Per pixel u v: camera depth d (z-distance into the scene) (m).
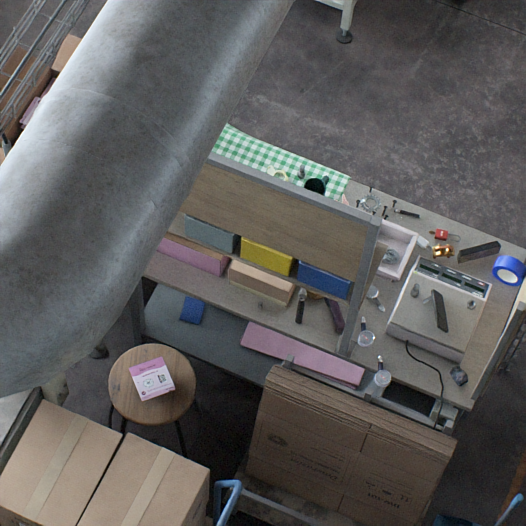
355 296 4.125
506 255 4.725
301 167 4.848
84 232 2.052
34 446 4.288
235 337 5.245
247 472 5.020
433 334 4.456
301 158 4.950
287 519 4.935
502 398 5.303
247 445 5.217
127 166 2.115
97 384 5.359
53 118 2.161
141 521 4.154
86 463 4.257
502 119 6.009
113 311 2.109
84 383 5.362
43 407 4.360
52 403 4.367
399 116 6.021
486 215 5.748
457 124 5.996
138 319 5.146
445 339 4.445
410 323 4.478
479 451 5.186
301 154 5.919
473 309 4.502
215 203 4.041
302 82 6.122
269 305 4.635
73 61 2.258
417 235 4.687
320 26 6.290
